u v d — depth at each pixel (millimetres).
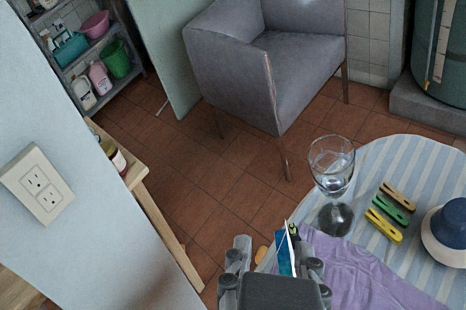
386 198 576
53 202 557
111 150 1032
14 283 939
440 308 442
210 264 1652
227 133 2271
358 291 493
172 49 2322
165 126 2572
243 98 1649
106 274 723
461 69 1482
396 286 478
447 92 1596
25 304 895
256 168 1969
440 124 1697
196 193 1999
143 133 2609
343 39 1787
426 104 1698
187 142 2351
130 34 3305
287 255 434
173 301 925
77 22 2886
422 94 1751
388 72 1959
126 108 2957
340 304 490
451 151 592
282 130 1616
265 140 2101
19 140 518
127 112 2905
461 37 1412
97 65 2874
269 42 1839
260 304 106
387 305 466
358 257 525
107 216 685
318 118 2072
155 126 2617
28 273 588
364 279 501
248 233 1695
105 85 2976
